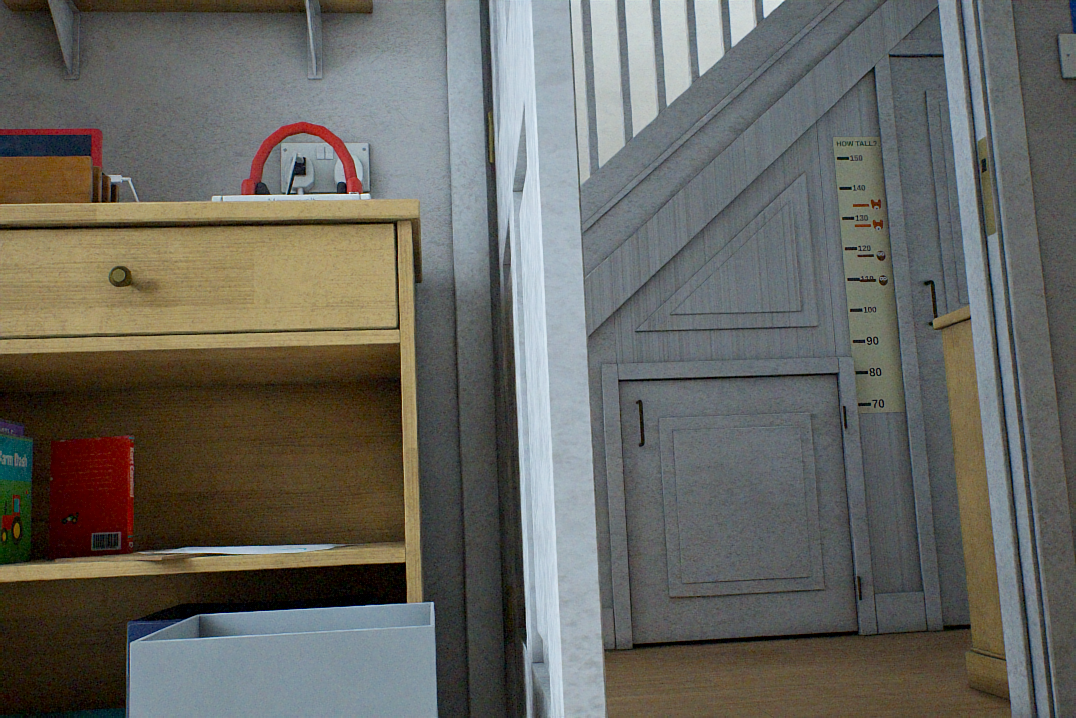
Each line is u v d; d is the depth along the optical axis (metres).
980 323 1.946
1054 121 1.923
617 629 3.102
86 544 1.492
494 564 1.694
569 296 0.858
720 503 3.192
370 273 1.358
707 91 3.388
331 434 1.689
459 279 1.756
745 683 2.421
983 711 1.995
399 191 1.782
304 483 1.674
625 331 3.251
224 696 0.902
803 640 3.120
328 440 1.688
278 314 1.338
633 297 3.269
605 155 4.270
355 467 1.686
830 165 3.398
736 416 3.240
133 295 1.324
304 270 1.350
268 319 1.336
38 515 1.627
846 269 3.350
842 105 3.433
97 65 1.761
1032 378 1.832
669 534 3.167
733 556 3.173
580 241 0.865
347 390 1.702
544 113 0.879
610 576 3.138
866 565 3.204
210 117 1.768
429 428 1.729
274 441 1.679
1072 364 1.858
